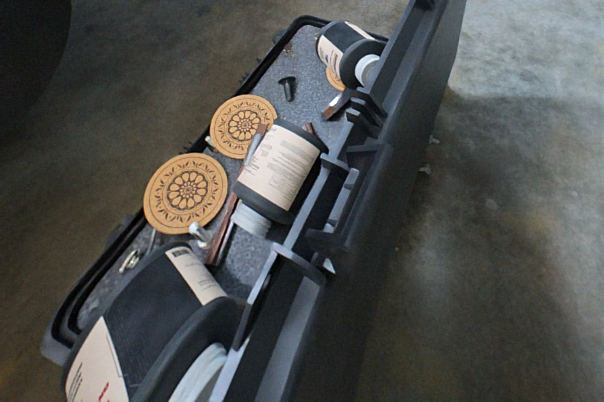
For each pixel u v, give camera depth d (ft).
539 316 1.756
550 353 1.699
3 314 1.995
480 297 1.791
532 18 3.041
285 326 0.645
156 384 1.145
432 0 1.176
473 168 2.199
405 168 1.232
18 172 2.429
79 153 2.460
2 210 2.293
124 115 2.633
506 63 2.730
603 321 1.763
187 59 2.969
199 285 1.308
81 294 1.569
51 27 2.528
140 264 1.353
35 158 2.476
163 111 2.632
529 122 2.387
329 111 1.974
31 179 2.385
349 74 1.895
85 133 2.559
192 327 1.198
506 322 1.742
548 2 3.163
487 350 1.694
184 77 2.838
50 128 2.616
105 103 2.720
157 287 1.295
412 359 1.682
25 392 1.832
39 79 2.536
